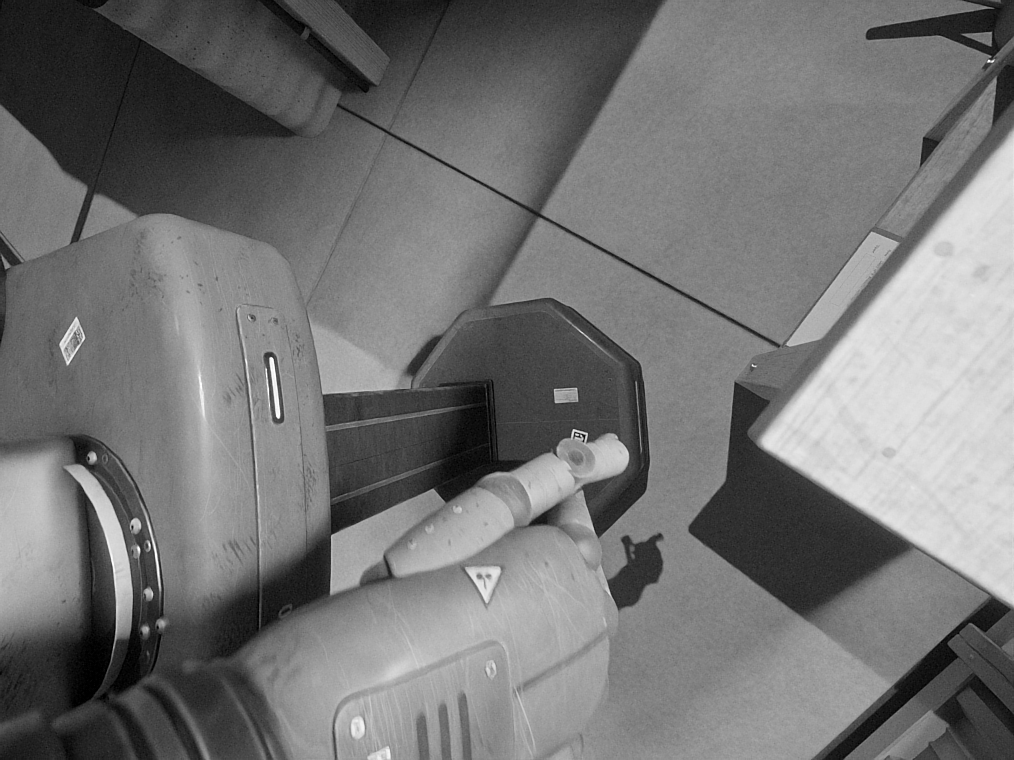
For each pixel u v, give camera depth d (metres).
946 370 0.168
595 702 0.122
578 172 1.094
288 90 1.289
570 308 0.995
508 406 0.901
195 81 1.731
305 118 1.384
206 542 0.185
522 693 0.105
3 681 0.181
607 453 0.169
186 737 0.071
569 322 0.849
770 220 0.924
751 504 0.940
